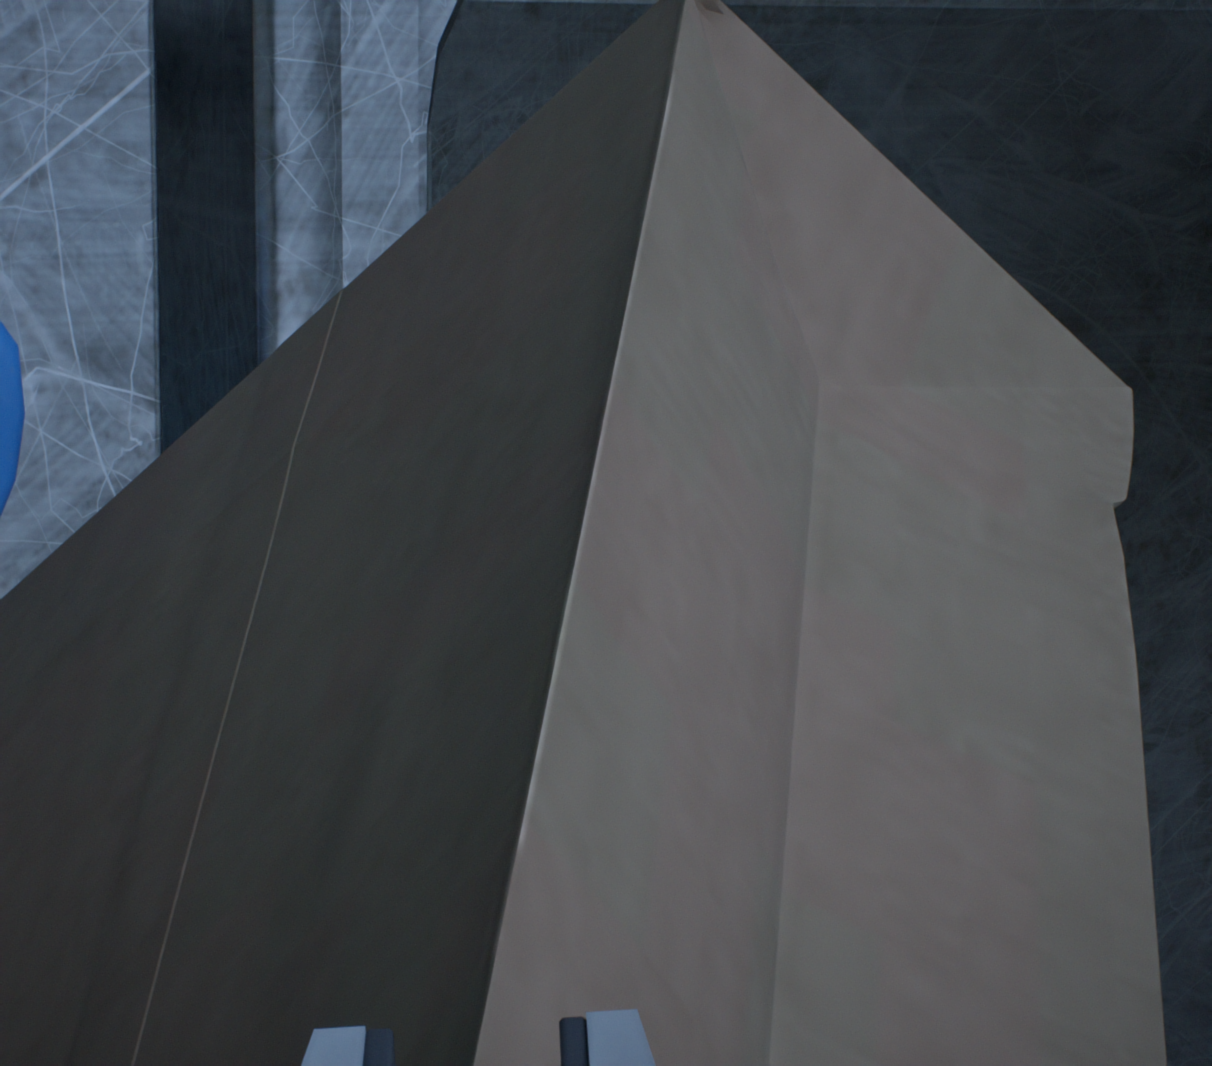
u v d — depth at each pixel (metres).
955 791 0.337
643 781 0.288
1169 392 1.152
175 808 0.350
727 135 0.390
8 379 0.579
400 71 0.653
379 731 0.315
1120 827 0.346
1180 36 1.134
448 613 0.321
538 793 0.270
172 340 0.676
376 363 0.397
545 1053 0.250
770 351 0.372
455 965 0.260
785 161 0.401
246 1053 0.293
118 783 0.370
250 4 0.636
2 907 0.373
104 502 0.629
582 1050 0.236
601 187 0.372
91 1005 0.333
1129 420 0.420
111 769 0.375
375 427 0.382
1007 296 0.419
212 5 0.649
